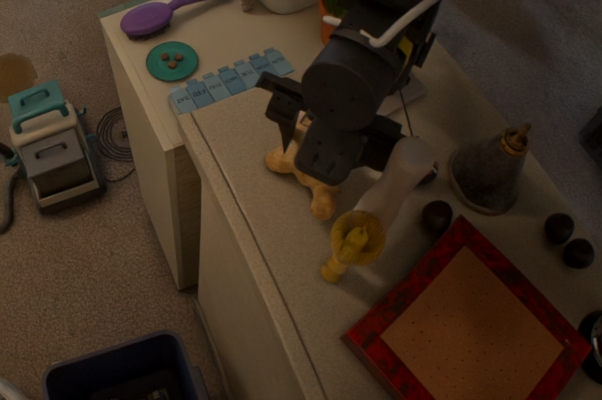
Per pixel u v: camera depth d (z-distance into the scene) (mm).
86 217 1620
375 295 449
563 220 373
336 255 433
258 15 828
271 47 751
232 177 579
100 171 1623
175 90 763
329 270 461
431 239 455
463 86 531
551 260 386
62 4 2236
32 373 1388
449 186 477
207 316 1195
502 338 355
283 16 810
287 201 540
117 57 893
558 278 374
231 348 950
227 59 797
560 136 1182
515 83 1337
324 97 335
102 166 1708
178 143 741
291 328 464
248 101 629
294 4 786
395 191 360
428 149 328
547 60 1326
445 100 532
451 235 424
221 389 1205
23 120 1502
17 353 1435
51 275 1545
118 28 911
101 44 2025
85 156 1663
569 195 1084
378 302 422
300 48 763
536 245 401
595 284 350
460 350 367
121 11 933
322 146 369
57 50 2081
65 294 1496
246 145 596
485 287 387
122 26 868
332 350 437
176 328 1336
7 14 2313
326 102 337
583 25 1326
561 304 359
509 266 383
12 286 1563
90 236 1579
